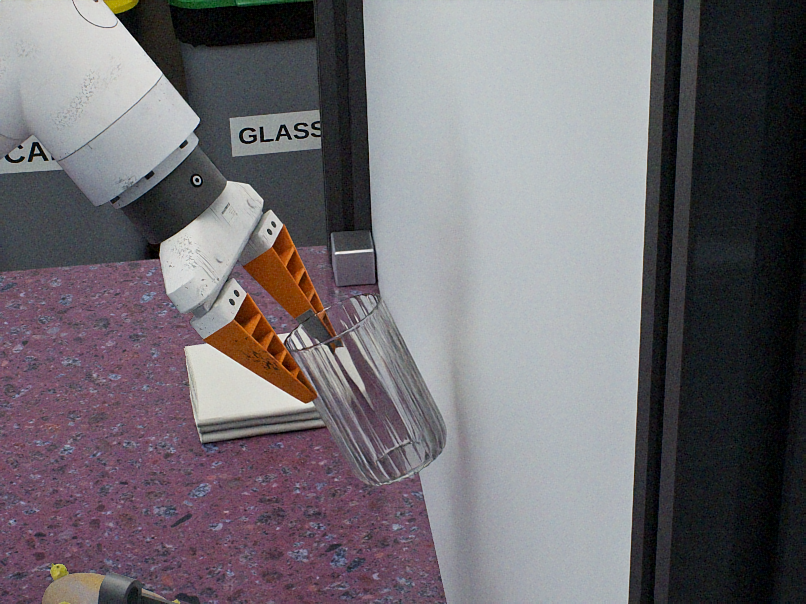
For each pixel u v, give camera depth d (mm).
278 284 1179
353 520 1460
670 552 437
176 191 1100
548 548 881
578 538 798
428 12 1177
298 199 3171
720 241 395
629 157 636
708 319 404
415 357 1454
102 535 1452
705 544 435
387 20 1449
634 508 474
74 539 1449
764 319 417
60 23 1061
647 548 467
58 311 1734
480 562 1150
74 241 3163
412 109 1321
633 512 476
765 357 422
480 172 1004
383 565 1413
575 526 803
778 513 437
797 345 412
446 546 1343
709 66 374
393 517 1462
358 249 1742
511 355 948
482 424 1085
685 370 411
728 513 432
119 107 1075
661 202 419
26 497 1496
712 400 415
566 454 810
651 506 460
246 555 1427
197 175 1107
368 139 1728
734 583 454
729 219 393
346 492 1491
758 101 380
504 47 885
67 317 1725
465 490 1197
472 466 1149
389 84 1477
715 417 418
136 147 1080
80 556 1431
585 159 713
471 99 1014
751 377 424
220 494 1493
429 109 1217
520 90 850
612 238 676
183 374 1640
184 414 1588
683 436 420
